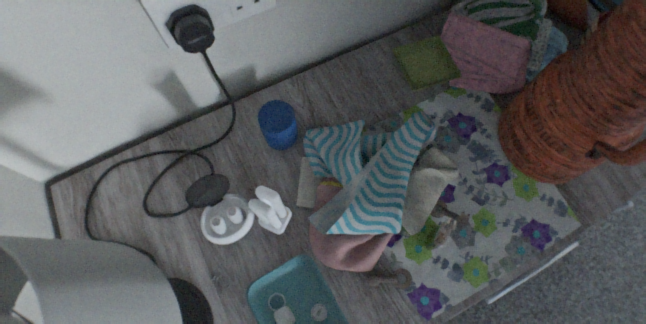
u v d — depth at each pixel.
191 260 0.511
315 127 0.584
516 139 0.520
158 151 0.567
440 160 0.544
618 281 1.243
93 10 0.362
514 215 0.527
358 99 0.602
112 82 0.460
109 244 0.319
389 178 0.516
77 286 0.216
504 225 0.522
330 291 0.478
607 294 1.228
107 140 0.555
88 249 0.270
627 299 1.218
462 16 0.602
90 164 0.585
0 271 0.281
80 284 0.220
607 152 0.393
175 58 0.479
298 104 0.599
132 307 0.256
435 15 0.695
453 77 0.601
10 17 0.320
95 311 0.218
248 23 0.488
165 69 0.488
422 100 0.599
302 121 0.588
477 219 0.526
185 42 0.416
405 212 0.511
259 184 0.550
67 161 0.549
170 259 0.511
